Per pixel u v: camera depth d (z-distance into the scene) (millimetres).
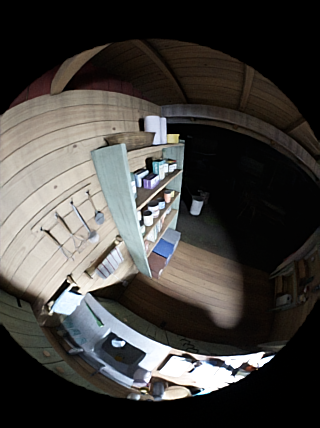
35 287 253
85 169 436
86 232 579
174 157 991
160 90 431
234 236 2008
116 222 768
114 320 525
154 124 494
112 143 396
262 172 2785
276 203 1760
